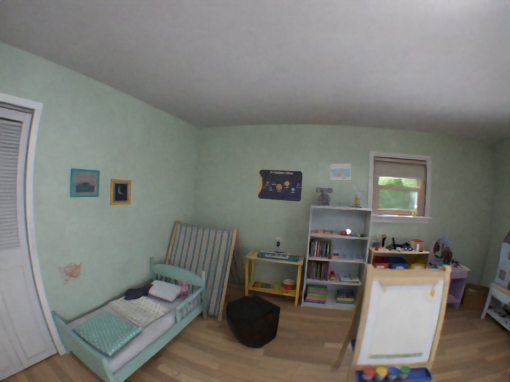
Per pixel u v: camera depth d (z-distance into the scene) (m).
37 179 0.961
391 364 0.878
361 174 2.585
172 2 0.711
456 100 1.305
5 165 0.716
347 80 1.466
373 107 1.904
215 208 3.114
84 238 1.394
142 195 2.122
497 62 0.652
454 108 1.456
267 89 1.781
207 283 2.295
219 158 3.090
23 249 0.842
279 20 0.890
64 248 1.187
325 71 1.382
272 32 0.997
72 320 1.136
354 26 0.853
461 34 0.618
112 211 1.717
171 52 1.156
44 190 1.024
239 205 3.015
